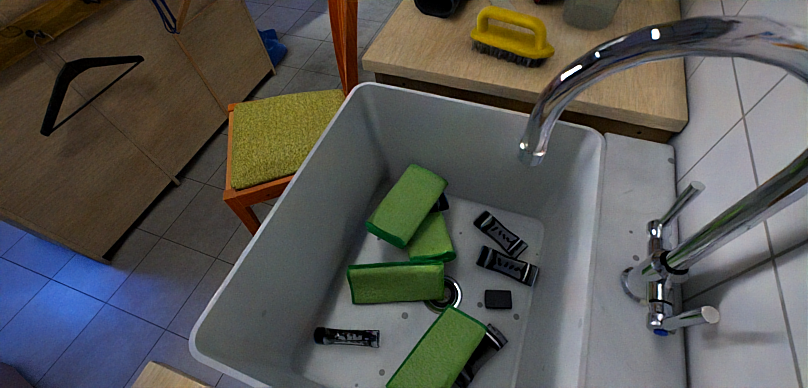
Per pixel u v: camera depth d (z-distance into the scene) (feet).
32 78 3.657
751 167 1.335
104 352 4.223
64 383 4.060
